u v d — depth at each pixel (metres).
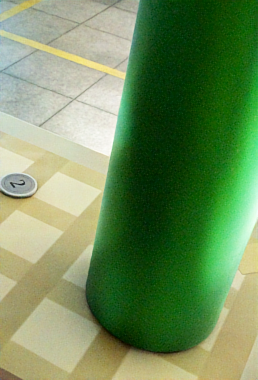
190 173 0.226
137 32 0.224
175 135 0.220
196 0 0.193
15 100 1.967
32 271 0.323
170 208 0.237
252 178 0.230
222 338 0.301
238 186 0.230
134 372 0.278
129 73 0.234
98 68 2.227
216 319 0.293
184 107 0.213
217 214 0.236
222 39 0.195
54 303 0.307
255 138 0.217
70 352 0.284
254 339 0.303
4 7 2.615
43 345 0.285
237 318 0.313
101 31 2.519
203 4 0.193
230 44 0.195
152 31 0.212
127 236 0.257
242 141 0.216
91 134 1.849
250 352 0.296
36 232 0.349
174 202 0.235
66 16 2.611
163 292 0.263
